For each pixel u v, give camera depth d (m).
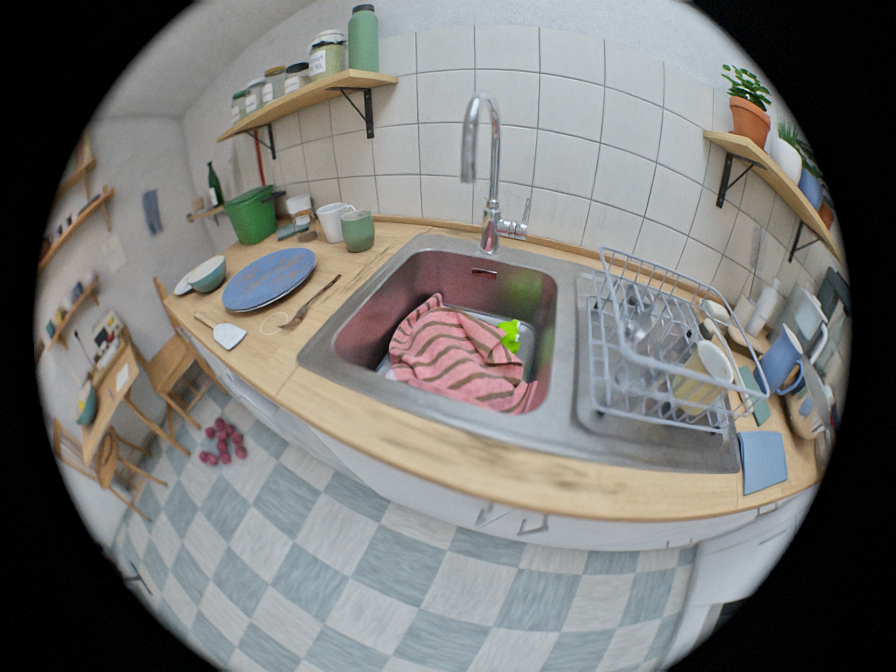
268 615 0.407
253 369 0.355
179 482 0.777
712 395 0.208
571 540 0.491
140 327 0.858
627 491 0.213
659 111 0.287
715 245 0.402
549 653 0.338
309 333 0.416
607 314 0.417
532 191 0.570
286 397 0.321
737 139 0.140
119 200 0.461
